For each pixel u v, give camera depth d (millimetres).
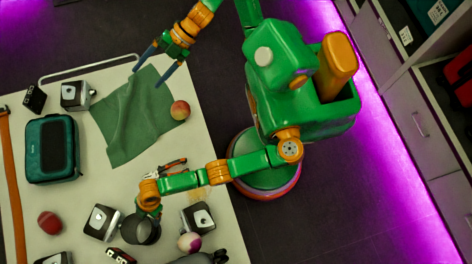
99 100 1500
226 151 1950
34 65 2166
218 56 2228
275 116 998
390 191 1981
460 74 1513
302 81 800
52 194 1367
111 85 1527
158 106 1501
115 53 2211
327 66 947
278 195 1866
